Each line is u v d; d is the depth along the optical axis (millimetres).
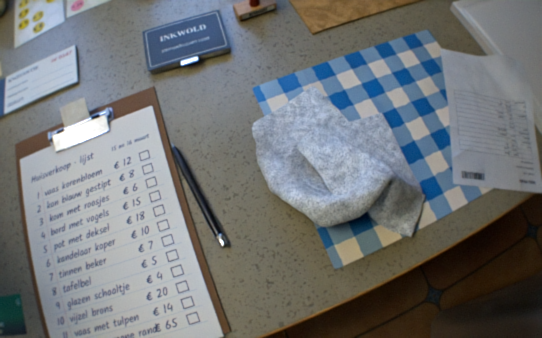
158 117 506
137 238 444
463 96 508
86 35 574
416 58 536
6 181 480
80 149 491
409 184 437
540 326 508
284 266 432
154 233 446
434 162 473
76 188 469
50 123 513
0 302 412
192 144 493
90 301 414
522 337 558
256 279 428
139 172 476
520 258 1131
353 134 476
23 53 571
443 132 488
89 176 475
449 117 496
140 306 413
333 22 559
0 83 540
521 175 462
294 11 574
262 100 513
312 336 1080
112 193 466
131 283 423
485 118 495
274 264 434
